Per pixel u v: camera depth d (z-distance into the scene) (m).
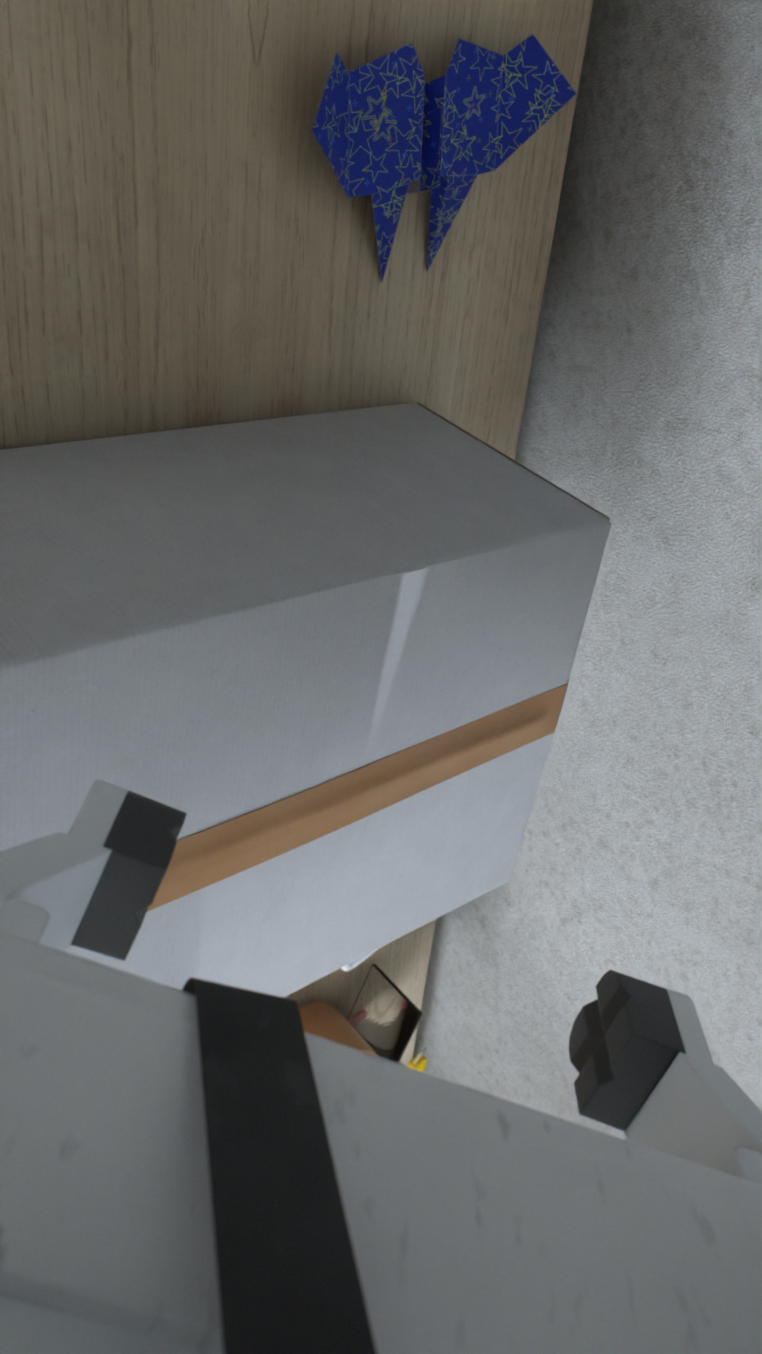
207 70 0.437
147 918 0.425
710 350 0.596
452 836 0.550
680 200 0.584
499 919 0.888
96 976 0.125
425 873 0.550
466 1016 0.966
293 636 0.407
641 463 0.652
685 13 0.552
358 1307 0.093
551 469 0.707
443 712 0.494
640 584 0.679
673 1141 0.173
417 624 0.452
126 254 0.451
